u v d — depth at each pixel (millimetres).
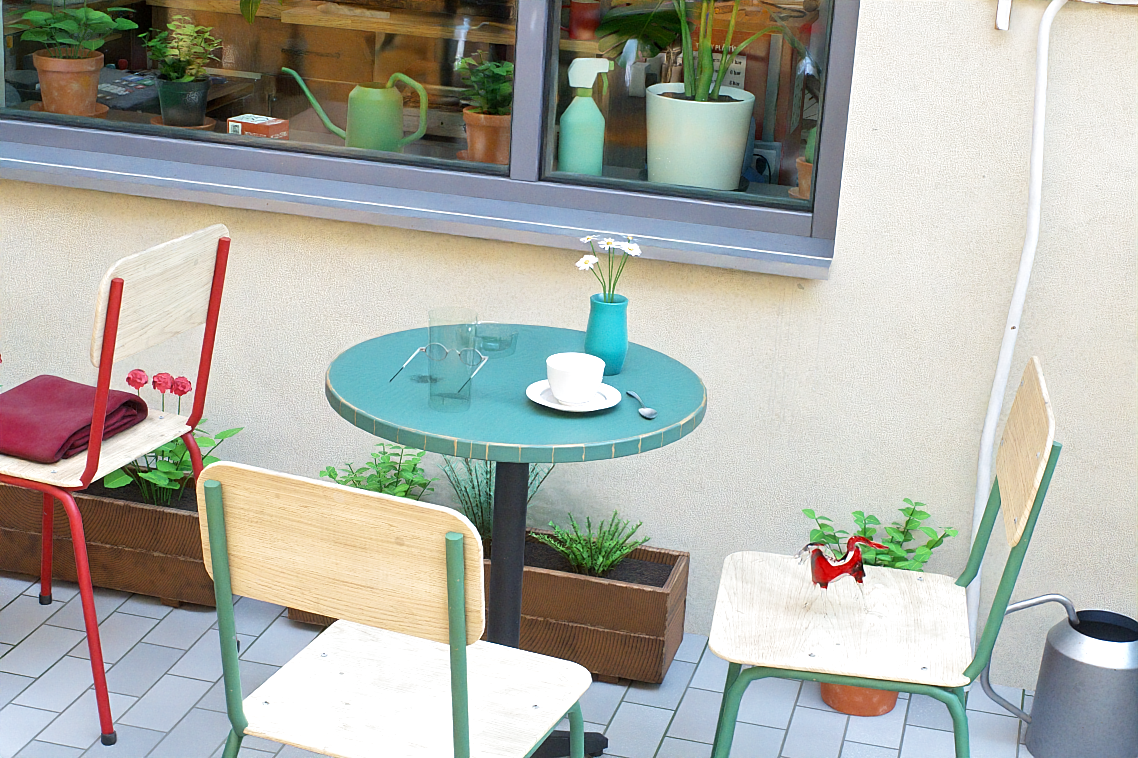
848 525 3760
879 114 3514
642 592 3604
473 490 3735
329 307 3908
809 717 3606
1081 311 3524
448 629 2316
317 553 2343
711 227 3751
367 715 2568
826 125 3647
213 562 2393
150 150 4021
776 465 3762
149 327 3306
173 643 3740
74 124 4069
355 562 2326
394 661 2719
